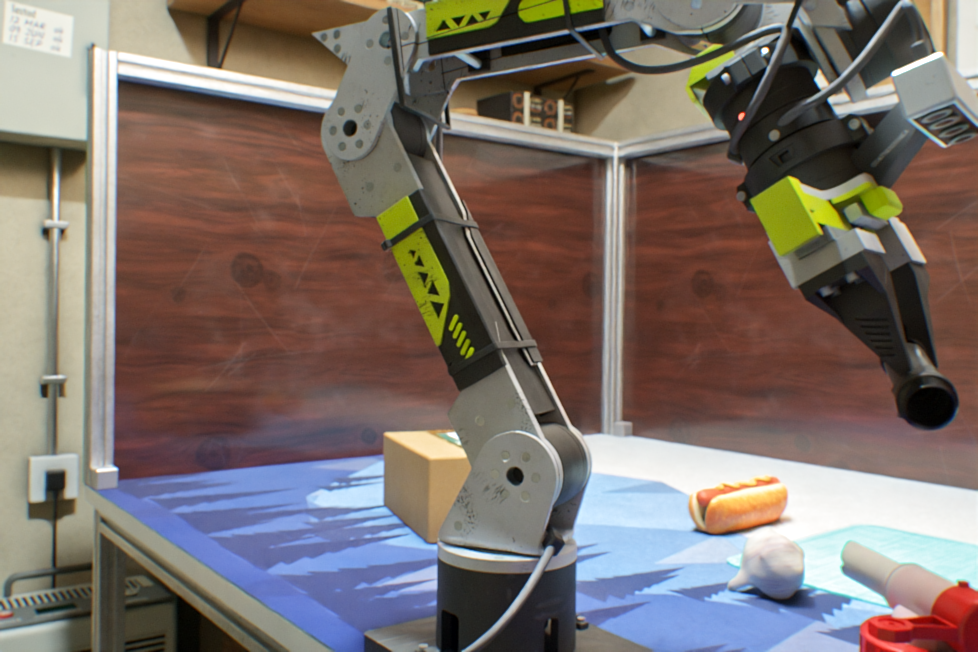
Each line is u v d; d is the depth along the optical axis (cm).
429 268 58.7
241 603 75.8
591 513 106.9
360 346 146.2
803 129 49.0
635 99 234.3
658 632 66.6
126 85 123.6
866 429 137.1
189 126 128.9
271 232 136.7
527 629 55.5
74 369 176.6
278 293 137.5
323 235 142.0
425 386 154.0
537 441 55.4
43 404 173.4
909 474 131.7
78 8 164.3
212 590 81.4
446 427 156.7
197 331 130.1
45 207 173.1
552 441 56.6
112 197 119.9
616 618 69.6
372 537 93.9
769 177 49.5
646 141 170.5
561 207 172.2
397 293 150.3
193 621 184.5
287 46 202.1
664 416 169.9
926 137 48.4
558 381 172.4
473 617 55.9
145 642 154.9
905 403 43.5
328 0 179.9
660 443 167.8
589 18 54.0
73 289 176.3
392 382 150.0
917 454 130.7
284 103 136.5
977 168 124.2
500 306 62.0
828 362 142.4
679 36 54.3
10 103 157.9
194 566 85.3
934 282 128.9
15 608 151.0
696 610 71.8
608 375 178.8
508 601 55.3
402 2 191.8
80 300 177.1
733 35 53.6
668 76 225.1
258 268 135.5
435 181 63.5
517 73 232.0
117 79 122.9
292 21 193.1
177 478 125.9
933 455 128.9
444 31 58.1
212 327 131.4
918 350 47.9
